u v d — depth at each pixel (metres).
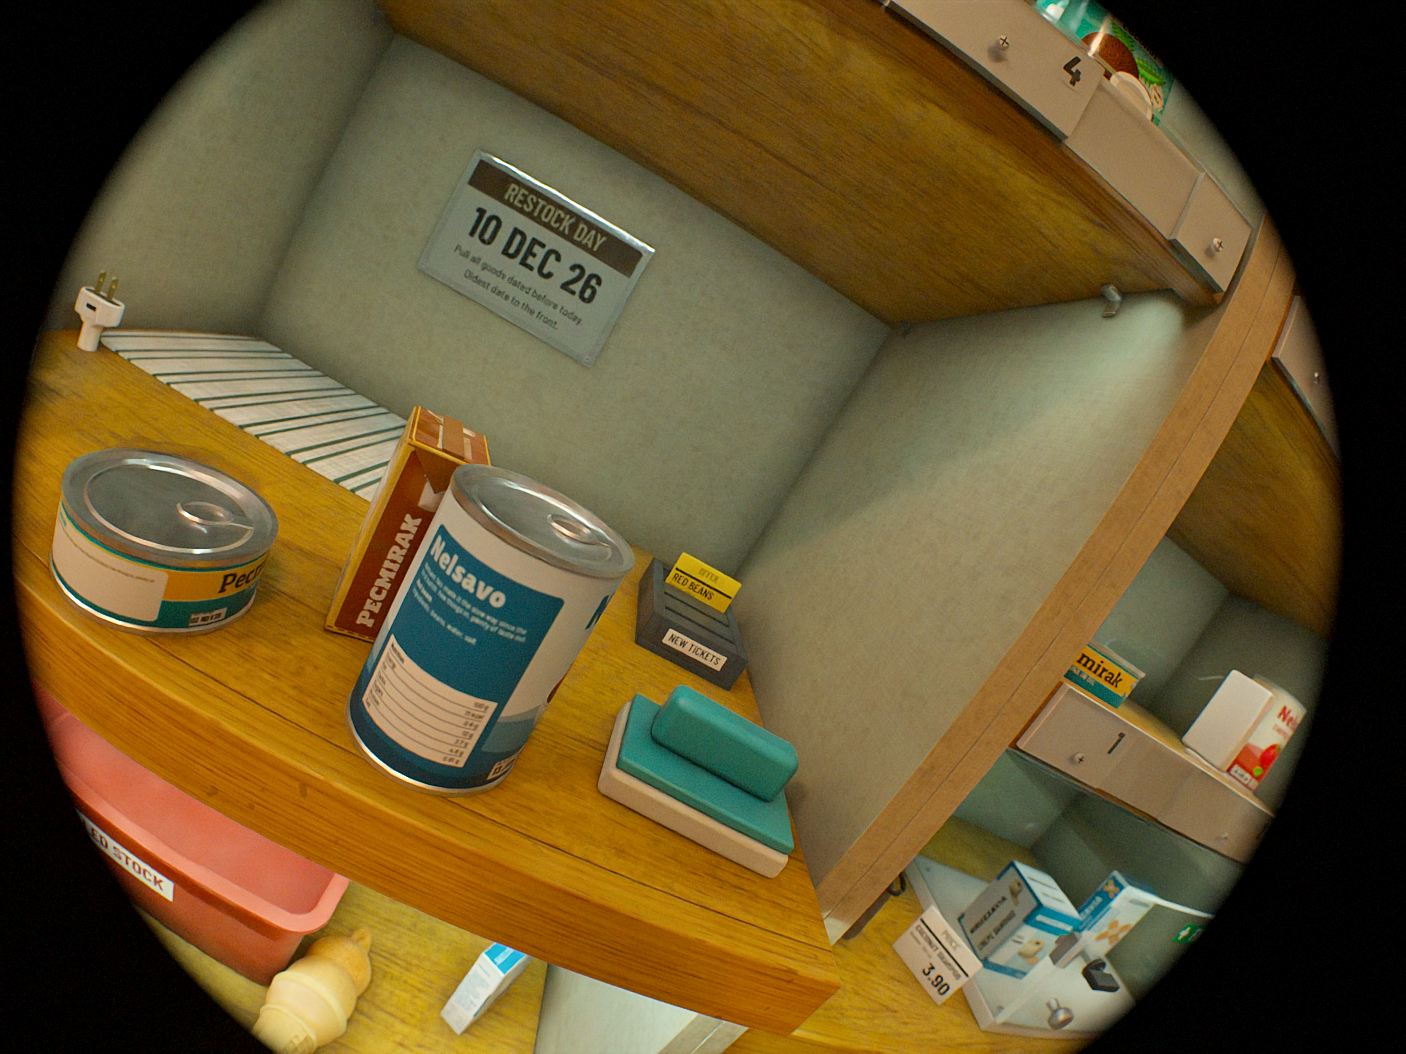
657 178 0.563
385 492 0.243
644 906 0.218
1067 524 0.255
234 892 0.339
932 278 0.427
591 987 0.442
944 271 0.403
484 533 0.188
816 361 0.615
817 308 0.602
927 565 0.342
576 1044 0.407
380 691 0.206
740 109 0.345
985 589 0.285
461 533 0.192
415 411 0.277
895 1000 0.401
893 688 0.312
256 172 0.456
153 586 0.188
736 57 0.291
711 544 0.663
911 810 0.272
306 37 0.407
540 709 0.227
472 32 0.431
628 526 0.653
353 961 0.407
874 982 0.409
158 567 0.186
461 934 0.534
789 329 0.606
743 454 0.638
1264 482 0.362
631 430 0.626
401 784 0.208
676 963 0.219
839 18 0.219
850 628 0.385
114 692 0.179
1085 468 0.260
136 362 0.366
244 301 0.539
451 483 0.201
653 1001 0.352
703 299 0.595
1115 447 0.248
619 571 0.209
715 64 0.308
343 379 0.599
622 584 0.523
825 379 0.621
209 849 0.456
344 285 0.574
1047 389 0.316
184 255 0.430
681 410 0.623
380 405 0.606
